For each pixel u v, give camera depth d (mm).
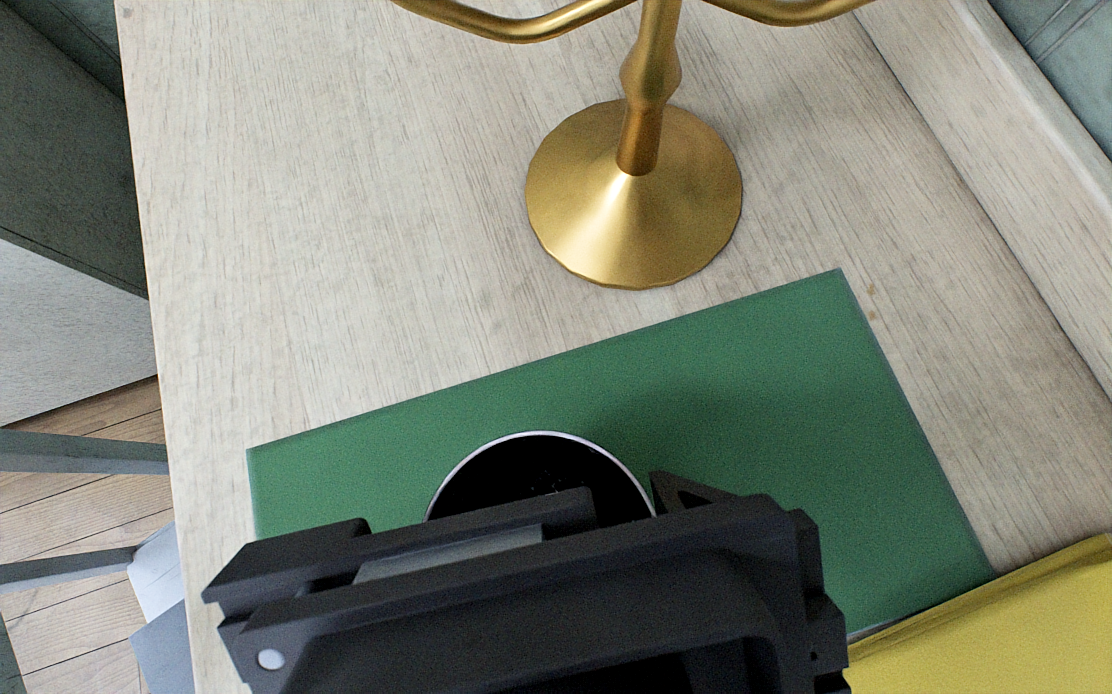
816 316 259
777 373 252
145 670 792
